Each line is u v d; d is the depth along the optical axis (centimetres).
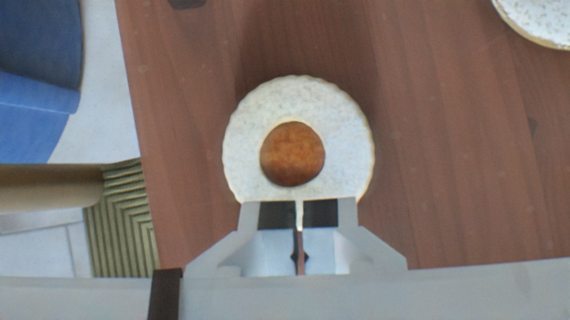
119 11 31.4
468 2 28.0
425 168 27.3
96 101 111.6
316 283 17.7
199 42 30.2
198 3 30.5
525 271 17.0
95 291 18.1
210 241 28.7
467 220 26.6
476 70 27.5
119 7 31.4
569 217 25.7
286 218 21.9
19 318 17.4
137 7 31.1
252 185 27.0
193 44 30.3
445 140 27.3
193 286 18.0
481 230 26.4
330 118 26.8
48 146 107.7
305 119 27.0
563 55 26.8
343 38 28.9
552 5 24.8
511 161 26.6
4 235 111.6
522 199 26.3
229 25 30.0
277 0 29.7
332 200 22.5
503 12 25.5
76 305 17.7
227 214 28.8
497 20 27.6
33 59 97.8
